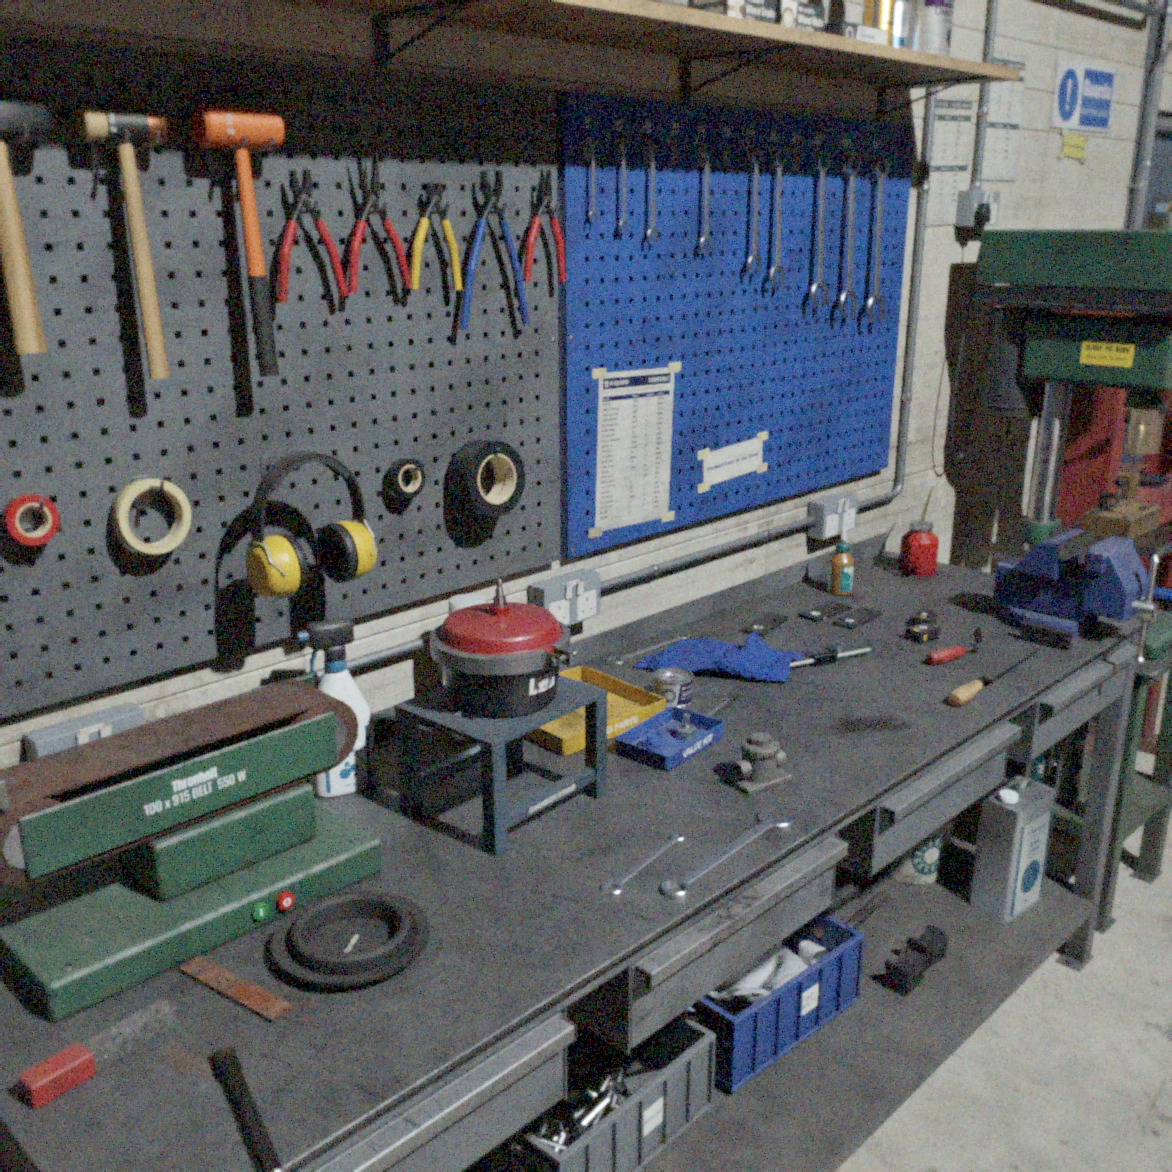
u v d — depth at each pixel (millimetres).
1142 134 3608
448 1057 1208
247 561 1586
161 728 1428
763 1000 2147
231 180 1535
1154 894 3103
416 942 1368
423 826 1666
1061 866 3238
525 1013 1274
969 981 2468
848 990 2367
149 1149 1090
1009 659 2258
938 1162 2228
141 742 1390
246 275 1579
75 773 1313
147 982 1328
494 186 1820
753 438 2485
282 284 1586
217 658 1702
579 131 1949
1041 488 2961
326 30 1611
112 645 1557
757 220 2302
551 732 1885
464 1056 1215
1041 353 2845
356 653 1884
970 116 2870
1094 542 2353
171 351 1528
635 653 2309
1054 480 2950
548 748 1903
